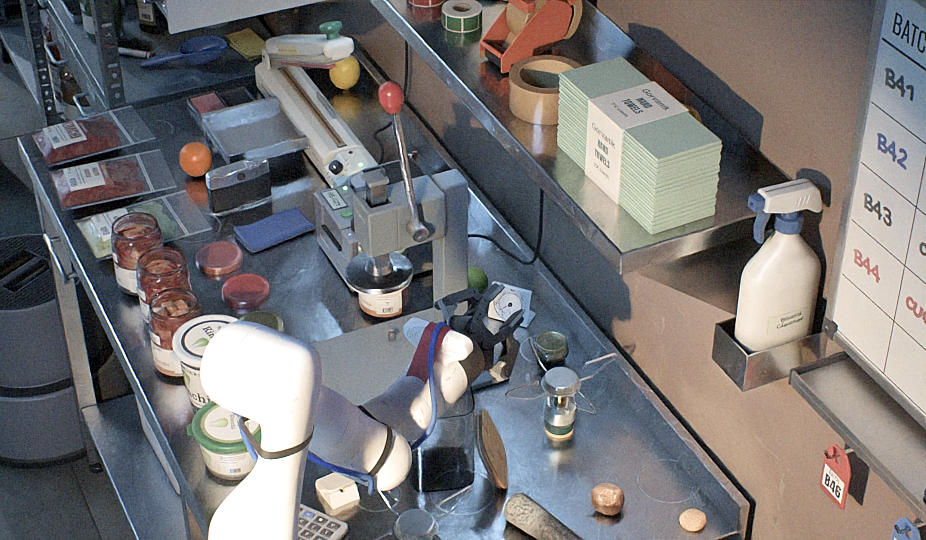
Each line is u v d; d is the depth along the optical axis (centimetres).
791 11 197.6
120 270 279.3
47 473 372.8
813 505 223.6
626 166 203.5
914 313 187.7
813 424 218.0
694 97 223.2
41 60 497.0
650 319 254.3
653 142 198.9
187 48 386.4
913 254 185.1
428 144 312.7
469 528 238.9
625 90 208.5
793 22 197.8
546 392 249.7
